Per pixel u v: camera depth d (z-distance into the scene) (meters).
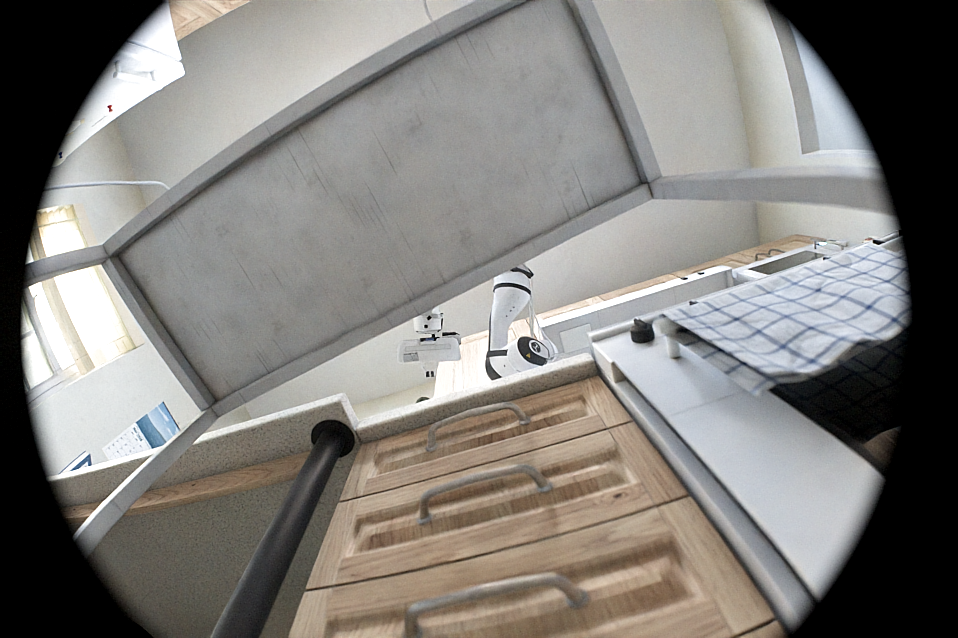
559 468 0.504
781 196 0.329
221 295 0.651
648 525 0.376
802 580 0.238
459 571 0.398
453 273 0.647
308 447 0.723
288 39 1.792
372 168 0.593
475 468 0.551
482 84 0.558
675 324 0.515
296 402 2.435
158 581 0.856
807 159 1.610
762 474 0.311
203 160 1.966
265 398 2.423
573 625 0.314
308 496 0.547
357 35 1.801
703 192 0.453
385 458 0.656
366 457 0.668
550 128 0.579
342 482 0.750
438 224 0.622
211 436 0.723
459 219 0.620
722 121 1.950
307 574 0.834
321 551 0.483
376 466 0.643
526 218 0.622
